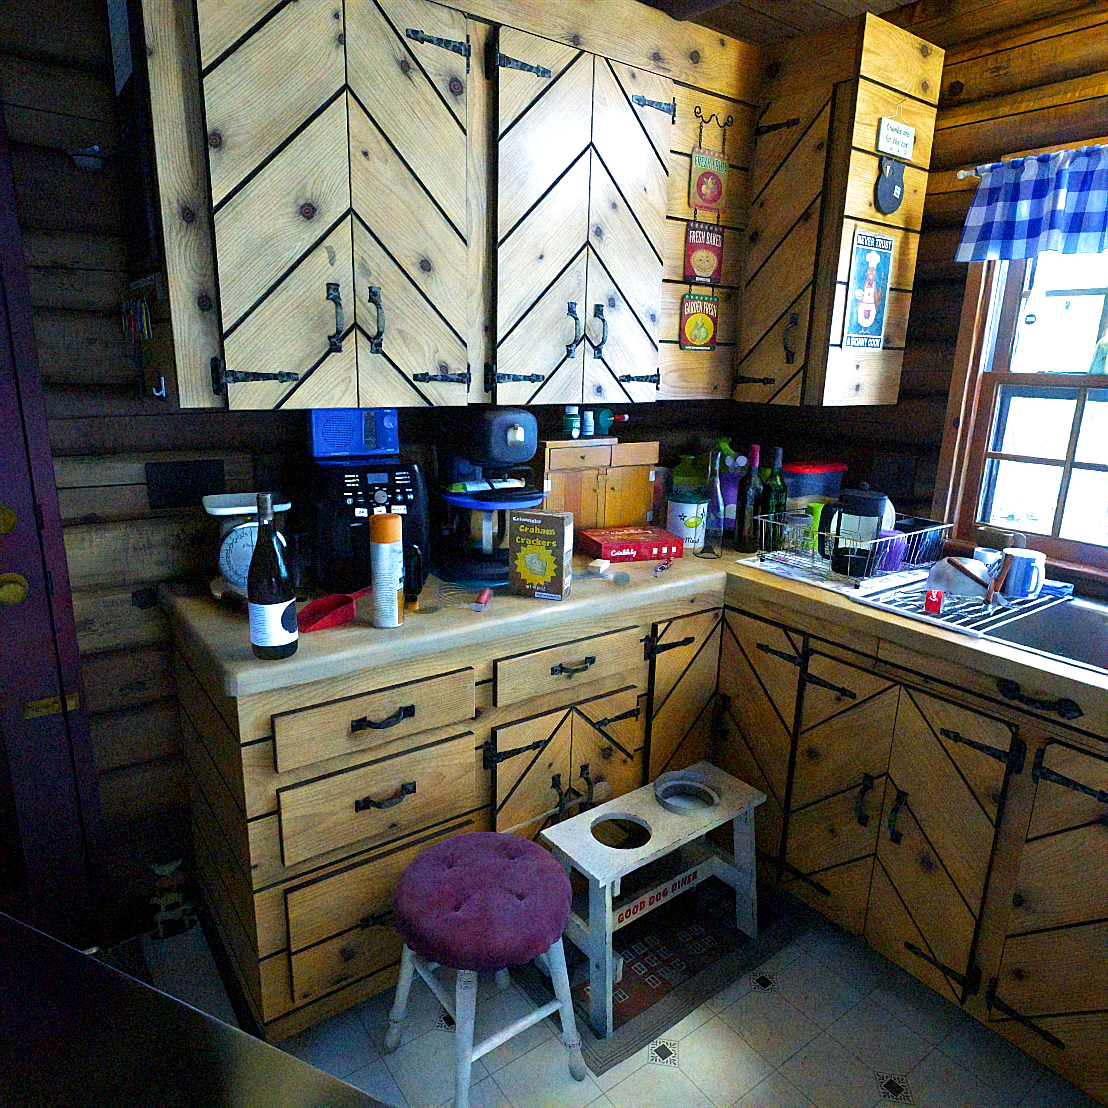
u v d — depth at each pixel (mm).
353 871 1531
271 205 1403
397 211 1543
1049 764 1431
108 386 1653
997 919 1572
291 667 1356
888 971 1883
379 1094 1537
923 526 2096
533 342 1800
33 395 1555
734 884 1955
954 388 2081
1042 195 1823
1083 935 1421
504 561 1923
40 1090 558
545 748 1766
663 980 1831
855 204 1924
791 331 2052
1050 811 1440
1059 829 1431
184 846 1959
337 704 1429
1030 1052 1529
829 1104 1541
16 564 1602
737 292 2198
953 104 2042
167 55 1280
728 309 2191
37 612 1643
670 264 2027
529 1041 1664
